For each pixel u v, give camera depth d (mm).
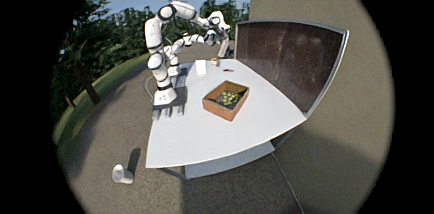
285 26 585
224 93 852
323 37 311
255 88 956
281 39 701
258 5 777
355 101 209
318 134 537
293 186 743
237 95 835
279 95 874
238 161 990
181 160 417
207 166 941
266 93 892
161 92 647
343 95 303
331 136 407
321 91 452
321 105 504
